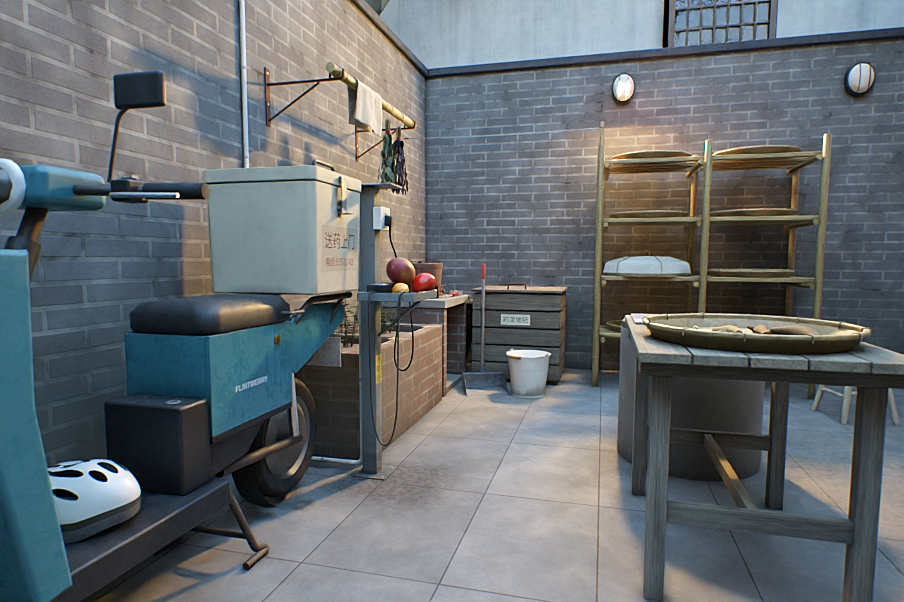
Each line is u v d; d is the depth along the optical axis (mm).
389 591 1451
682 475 2206
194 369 1426
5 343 886
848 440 2683
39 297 1480
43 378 1497
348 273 2015
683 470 2203
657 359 1269
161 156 1873
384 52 3707
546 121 4332
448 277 4640
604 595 1436
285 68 2577
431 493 2059
